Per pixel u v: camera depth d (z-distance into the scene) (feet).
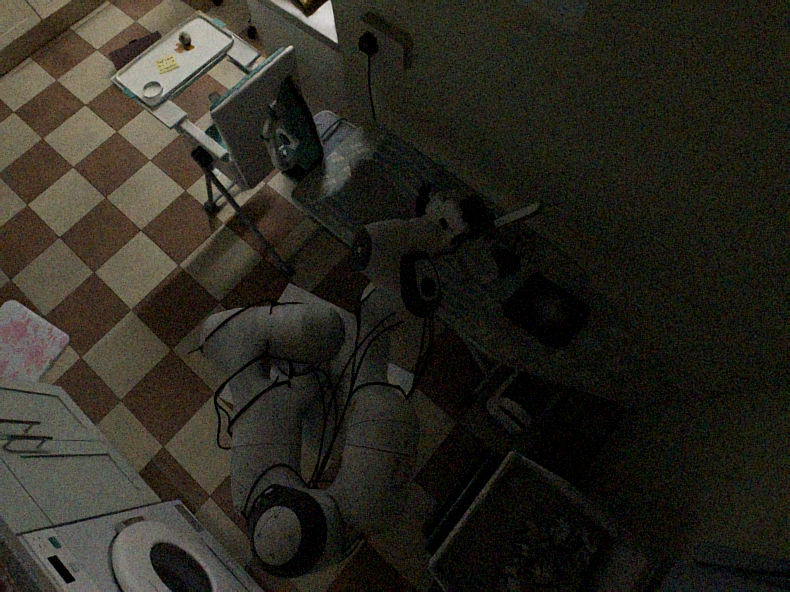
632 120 2.796
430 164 4.310
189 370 6.601
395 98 4.394
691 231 3.145
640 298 4.157
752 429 3.650
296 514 1.828
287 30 5.243
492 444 6.175
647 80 2.532
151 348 6.723
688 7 2.115
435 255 2.499
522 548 3.908
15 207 7.598
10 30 8.087
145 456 6.210
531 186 3.999
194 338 6.762
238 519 5.923
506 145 3.805
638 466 4.932
